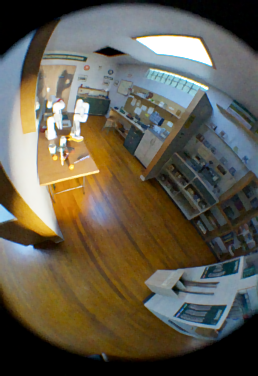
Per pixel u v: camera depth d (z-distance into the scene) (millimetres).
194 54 543
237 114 1017
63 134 1201
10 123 190
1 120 119
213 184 1718
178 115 1995
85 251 1111
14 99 163
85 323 395
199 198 1861
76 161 1001
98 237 1303
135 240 1474
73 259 979
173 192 2321
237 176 1425
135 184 2228
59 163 903
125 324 521
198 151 1961
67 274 818
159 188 2457
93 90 3186
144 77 2239
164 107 2118
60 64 1543
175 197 2317
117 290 898
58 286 656
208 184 1706
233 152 1390
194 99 1084
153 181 2532
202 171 1845
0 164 142
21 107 256
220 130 1466
